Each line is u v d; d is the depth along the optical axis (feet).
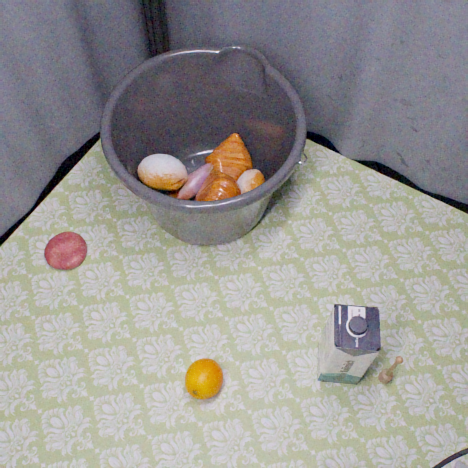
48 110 3.678
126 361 3.427
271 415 3.289
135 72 3.427
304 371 3.406
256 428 3.255
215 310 3.579
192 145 4.080
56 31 3.364
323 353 3.184
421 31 3.125
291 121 3.379
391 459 3.190
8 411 3.296
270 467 3.163
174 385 3.363
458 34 3.016
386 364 3.431
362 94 3.592
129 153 3.559
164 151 3.974
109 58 4.009
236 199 3.017
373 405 3.320
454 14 2.952
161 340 3.488
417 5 3.002
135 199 3.953
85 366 3.413
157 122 3.770
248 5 3.612
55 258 3.653
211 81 3.679
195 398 3.329
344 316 2.916
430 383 3.383
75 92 3.784
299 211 3.917
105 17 3.753
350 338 2.863
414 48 3.226
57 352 3.452
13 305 3.589
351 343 2.851
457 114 3.366
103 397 3.331
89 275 3.685
